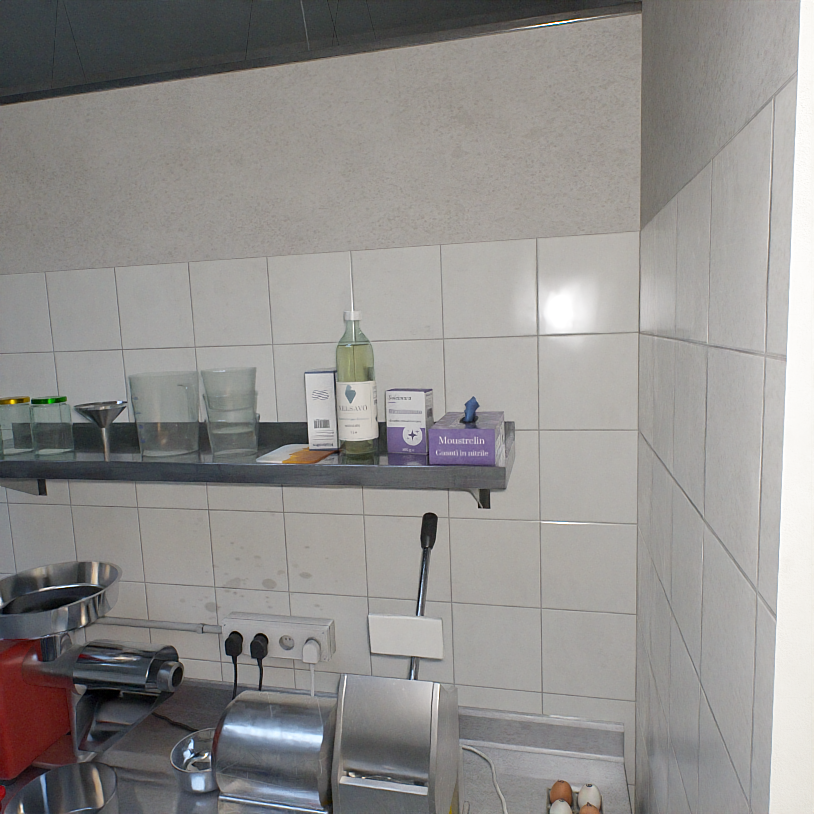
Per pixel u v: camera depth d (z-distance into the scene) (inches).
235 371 59.05
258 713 44.04
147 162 58.25
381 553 58.14
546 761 55.00
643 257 47.61
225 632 60.52
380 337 55.40
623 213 49.52
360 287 55.20
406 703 39.99
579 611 54.61
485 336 53.28
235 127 55.85
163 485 62.53
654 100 41.77
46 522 66.43
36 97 59.62
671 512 36.81
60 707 59.47
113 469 51.36
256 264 57.14
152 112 57.47
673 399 35.88
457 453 45.17
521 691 56.82
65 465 52.39
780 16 18.48
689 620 32.01
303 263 56.10
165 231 58.77
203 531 62.18
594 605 54.24
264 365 58.29
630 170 48.99
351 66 52.82
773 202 19.20
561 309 51.57
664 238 38.39
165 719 62.91
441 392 54.80
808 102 17.23
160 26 186.64
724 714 25.39
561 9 182.11
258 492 60.21
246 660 63.05
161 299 59.81
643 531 48.87
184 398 60.68
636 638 53.79
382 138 53.03
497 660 56.94
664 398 38.87
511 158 50.89
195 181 57.41
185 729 61.43
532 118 50.12
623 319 50.58
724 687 25.35
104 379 62.44
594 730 54.96
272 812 42.81
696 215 29.66
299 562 60.21
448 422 48.01
